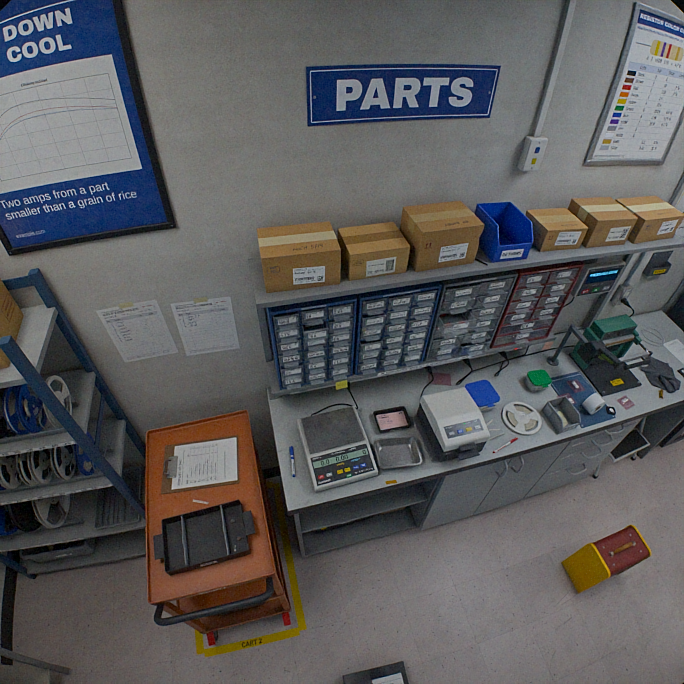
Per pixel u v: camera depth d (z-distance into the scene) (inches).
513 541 90.95
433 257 53.00
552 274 64.97
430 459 66.55
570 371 80.11
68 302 53.09
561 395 75.82
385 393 75.65
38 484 59.62
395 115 46.94
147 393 69.55
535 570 86.33
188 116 41.48
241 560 56.32
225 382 72.71
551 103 50.32
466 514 89.62
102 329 57.75
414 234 52.12
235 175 47.46
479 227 51.46
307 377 66.17
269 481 100.50
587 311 86.51
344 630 78.45
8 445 50.98
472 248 53.69
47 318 49.30
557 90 49.15
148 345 62.08
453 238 51.62
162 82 38.44
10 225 43.53
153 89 38.66
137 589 82.10
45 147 39.13
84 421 54.18
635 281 83.47
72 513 75.29
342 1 37.26
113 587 81.98
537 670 72.60
